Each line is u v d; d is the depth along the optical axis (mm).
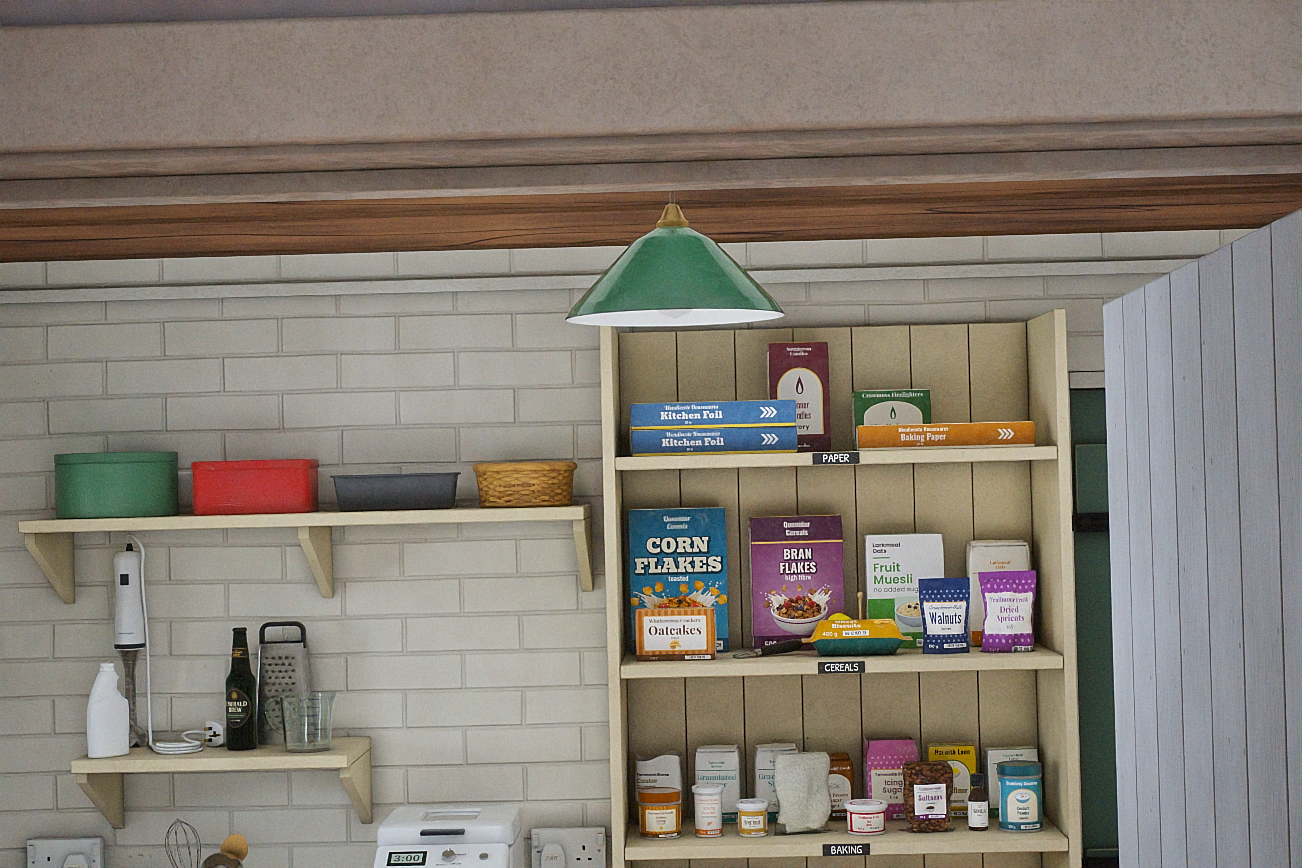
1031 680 4006
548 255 4070
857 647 3780
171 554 4076
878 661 3707
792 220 3515
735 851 3706
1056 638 3771
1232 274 1530
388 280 4076
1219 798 1619
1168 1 1022
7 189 1093
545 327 4068
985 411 4018
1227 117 1026
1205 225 3502
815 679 4015
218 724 3949
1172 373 1766
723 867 4013
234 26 1032
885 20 1025
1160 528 1836
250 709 3894
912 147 1059
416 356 4072
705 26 1027
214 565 4073
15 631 4080
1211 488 1619
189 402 4080
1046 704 3900
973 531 4042
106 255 3542
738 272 2537
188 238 3538
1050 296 4047
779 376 3932
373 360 4074
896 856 4006
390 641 4063
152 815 4067
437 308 4073
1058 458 3707
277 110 1031
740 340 4031
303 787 4061
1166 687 1827
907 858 4005
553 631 4056
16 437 4087
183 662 4071
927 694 4010
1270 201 3498
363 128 1030
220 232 3537
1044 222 3506
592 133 1030
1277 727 1425
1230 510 1554
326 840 4059
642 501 4029
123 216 3057
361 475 3883
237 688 3885
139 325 4085
